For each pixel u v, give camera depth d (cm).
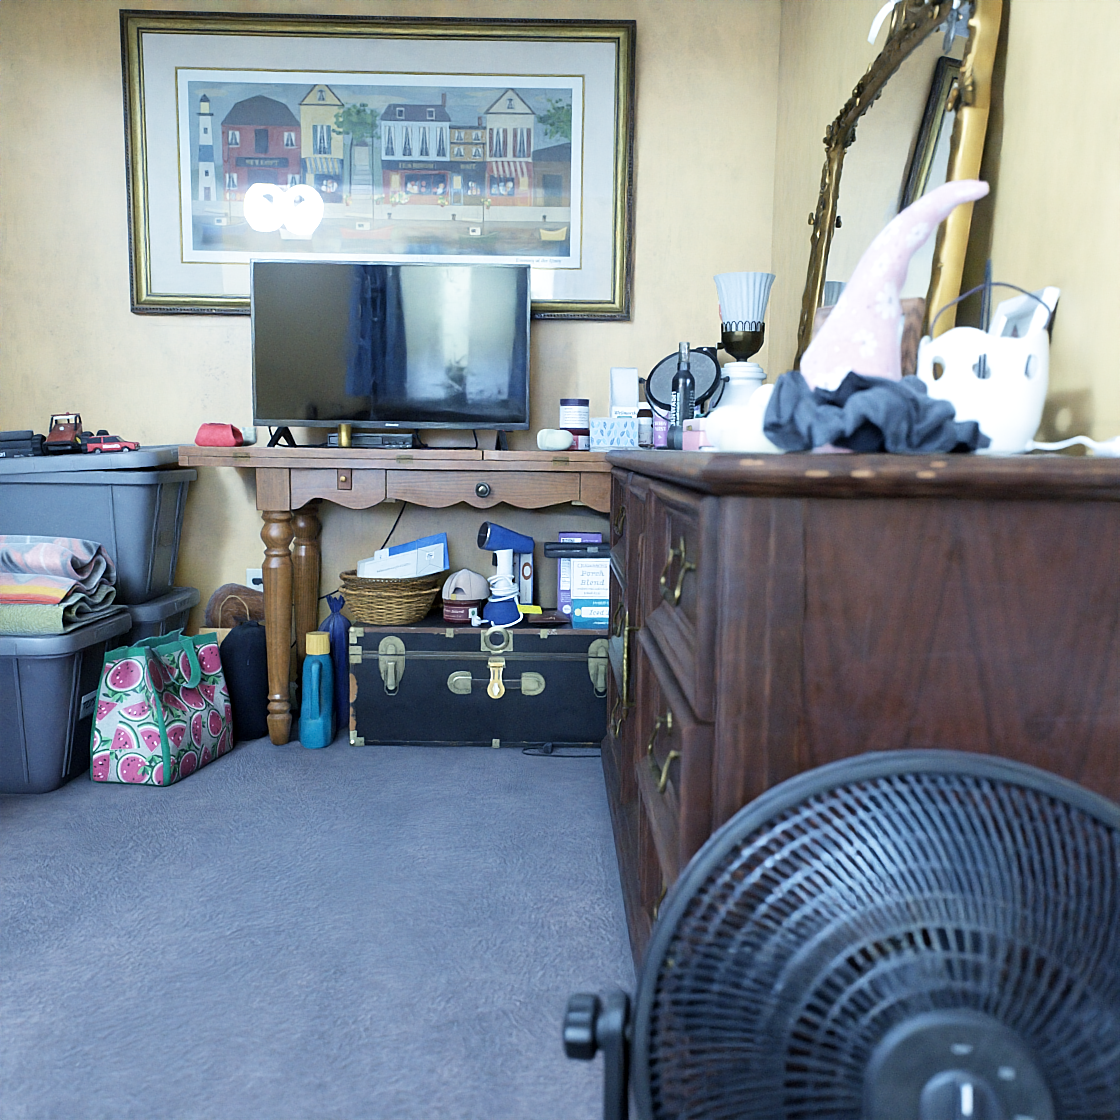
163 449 298.7
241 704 300.1
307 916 191.2
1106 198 129.9
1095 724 105.5
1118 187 127.3
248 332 330.1
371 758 287.4
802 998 93.0
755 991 93.3
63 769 259.1
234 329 330.0
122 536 294.1
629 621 195.7
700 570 109.3
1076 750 105.8
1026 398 122.7
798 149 294.0
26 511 292.7
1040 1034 80.9
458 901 198.0
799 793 91.0
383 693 297.3
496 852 221.9
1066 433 138.6
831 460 100.8
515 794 259.0
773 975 92.5
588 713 297.9
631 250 327.9
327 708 298.5
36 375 331.3
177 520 317.6
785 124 311.3
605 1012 92.5
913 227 130.6
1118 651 104.8
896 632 104.6
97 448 292.7
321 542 336.4
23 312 329.5
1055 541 103.8
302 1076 143.4
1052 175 144.0
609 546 297.9
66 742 258.4
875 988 94.2
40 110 323.9
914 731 105.6
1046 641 104.7
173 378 331.5
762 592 103.7
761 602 103.8
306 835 230.5
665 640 146.4
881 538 103.7
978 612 104.4
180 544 336.4
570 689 297.3
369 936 183.7
